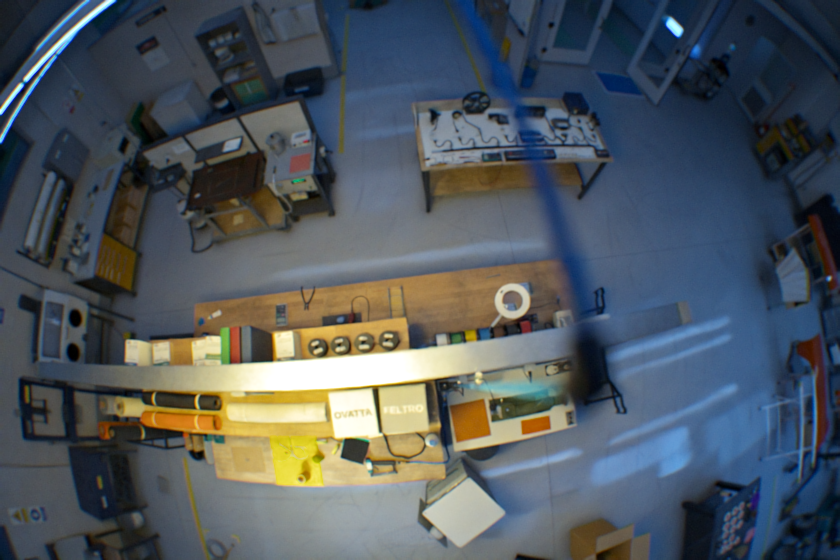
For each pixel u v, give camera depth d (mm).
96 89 2744
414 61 4680
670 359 3173
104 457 2179
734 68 3995
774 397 2850
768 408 2812
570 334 260
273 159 3039
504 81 349
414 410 1331
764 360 3053
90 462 1939
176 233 3777
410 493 2835
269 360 1634
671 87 4727
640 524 2552
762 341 3145
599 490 2755
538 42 4334
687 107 4555
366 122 4236
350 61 4731
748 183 4030
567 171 3699
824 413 1893
